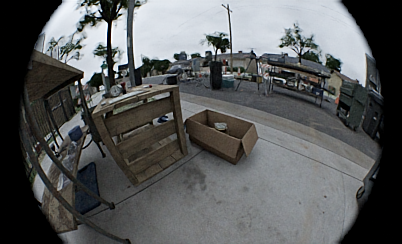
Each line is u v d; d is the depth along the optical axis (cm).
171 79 408.3
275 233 19.8
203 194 45.2
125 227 23.3
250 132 59.2
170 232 26.8
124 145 41.2
